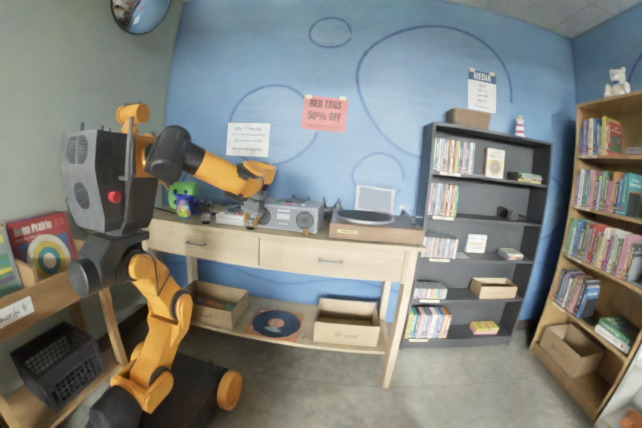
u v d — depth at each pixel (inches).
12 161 25.77
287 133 66.70
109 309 37.30
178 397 34.53
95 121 43.98
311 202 54.39
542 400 38.47
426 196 58.37
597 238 41.61
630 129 37.87
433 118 63.00
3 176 24.26
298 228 48.50
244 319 60.74
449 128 57.87
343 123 65.17
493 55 58.83
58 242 33.14
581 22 44.79
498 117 61.14
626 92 34.09
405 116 63.60
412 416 41.21
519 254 58.67
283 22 62.74
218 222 49.07
